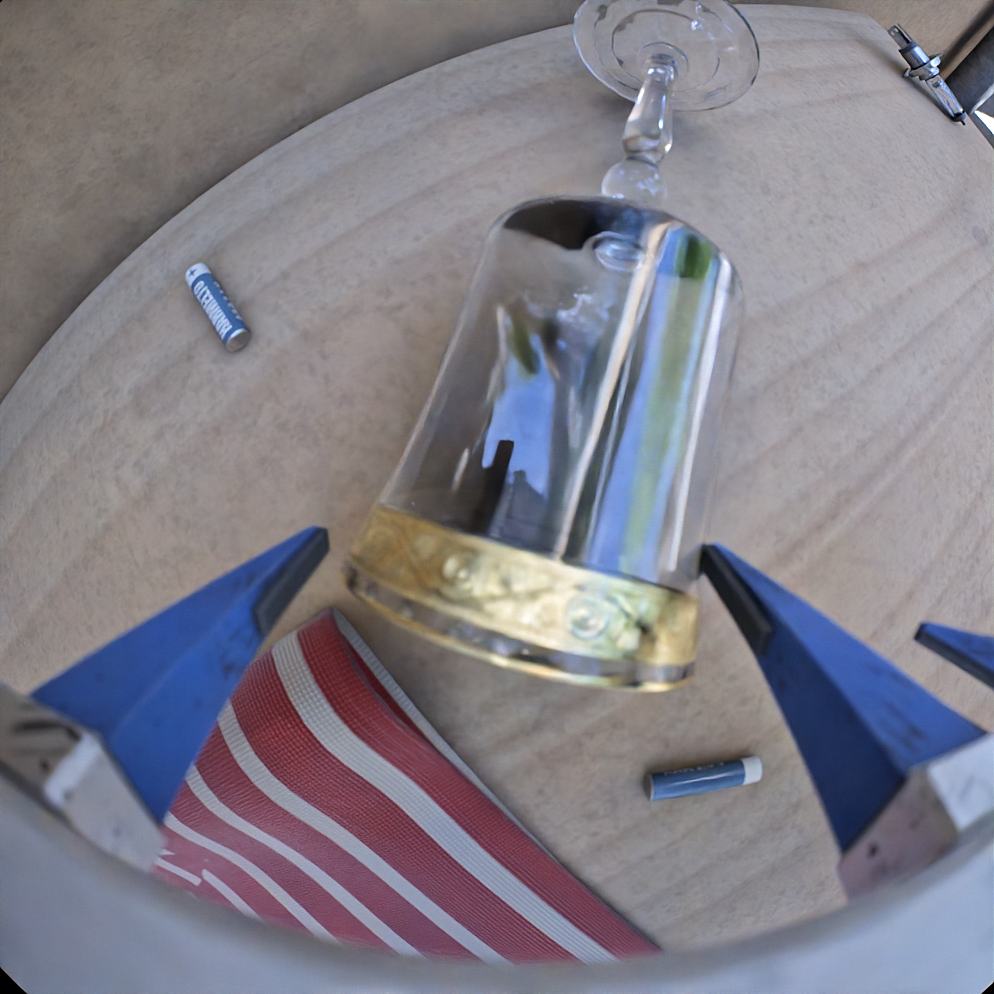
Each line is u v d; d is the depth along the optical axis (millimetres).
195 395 160
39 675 152
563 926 140
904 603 153
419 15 155
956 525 155
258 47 129
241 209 166
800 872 145
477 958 138
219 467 158
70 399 161
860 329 160
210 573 156
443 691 153
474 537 79
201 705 54
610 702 152
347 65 167
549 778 150
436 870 140
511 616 74
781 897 144
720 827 148
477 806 144
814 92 171
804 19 177
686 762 150
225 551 156
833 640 59
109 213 156
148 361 161
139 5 71
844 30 178
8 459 160
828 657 55
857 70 174
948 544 154
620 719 152
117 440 159
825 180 166
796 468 157
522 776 150
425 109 168
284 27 126
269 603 73
